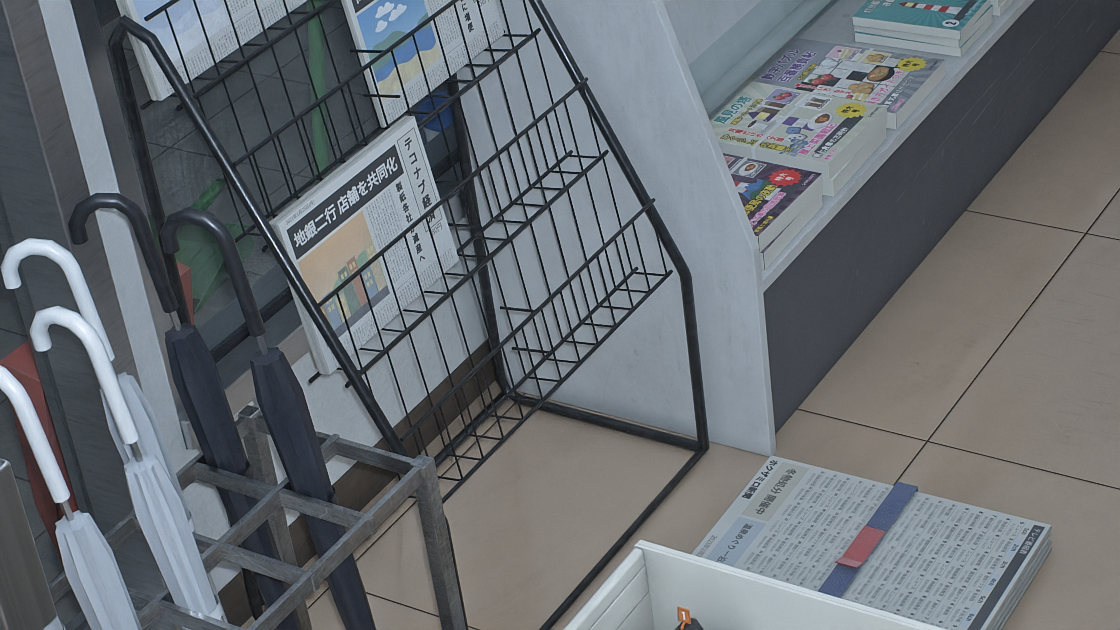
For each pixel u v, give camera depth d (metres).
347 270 2.668
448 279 3.279
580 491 3.180
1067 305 3.424
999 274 3.519
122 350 2.681
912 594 2.849
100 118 2.598
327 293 2.642
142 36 2.490
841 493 3.038
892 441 3.191
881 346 3.392
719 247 3.038
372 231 2.700
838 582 2.877
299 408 2.369
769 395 3.145
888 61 3.494
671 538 3.068
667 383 3.227
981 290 3.487
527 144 3.130
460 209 3.246
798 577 2.903
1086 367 3.284
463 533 3.132
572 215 3.154
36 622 2.060
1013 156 3.819
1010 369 3.303
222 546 2.351
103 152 2.613
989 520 2.953
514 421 3.343
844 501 3.023
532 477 3.222
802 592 2.056
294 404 2.354
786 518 3.007
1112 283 3.460
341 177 2.648
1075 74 4.007
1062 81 3.957
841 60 3.516
